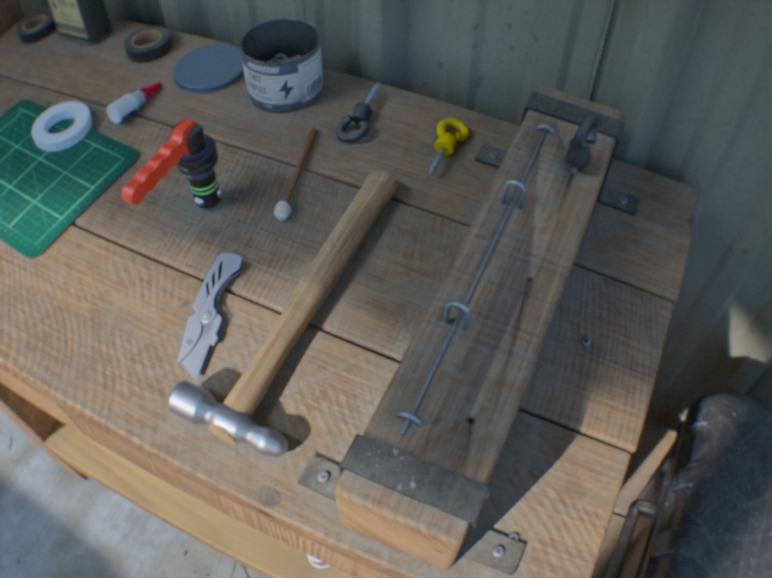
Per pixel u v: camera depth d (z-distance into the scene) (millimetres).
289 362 580
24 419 1102
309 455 532
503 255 534
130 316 604
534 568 480
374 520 439
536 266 528
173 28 876
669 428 1158
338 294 620
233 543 1087
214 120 756
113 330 595
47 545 1270
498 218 556
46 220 667
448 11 717
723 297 862
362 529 475
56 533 1287
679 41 608
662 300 620
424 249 651
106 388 561
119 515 1321
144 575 1250
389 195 668
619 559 740
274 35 769
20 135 746
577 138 538
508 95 778
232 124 752
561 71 715
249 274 632
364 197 655
